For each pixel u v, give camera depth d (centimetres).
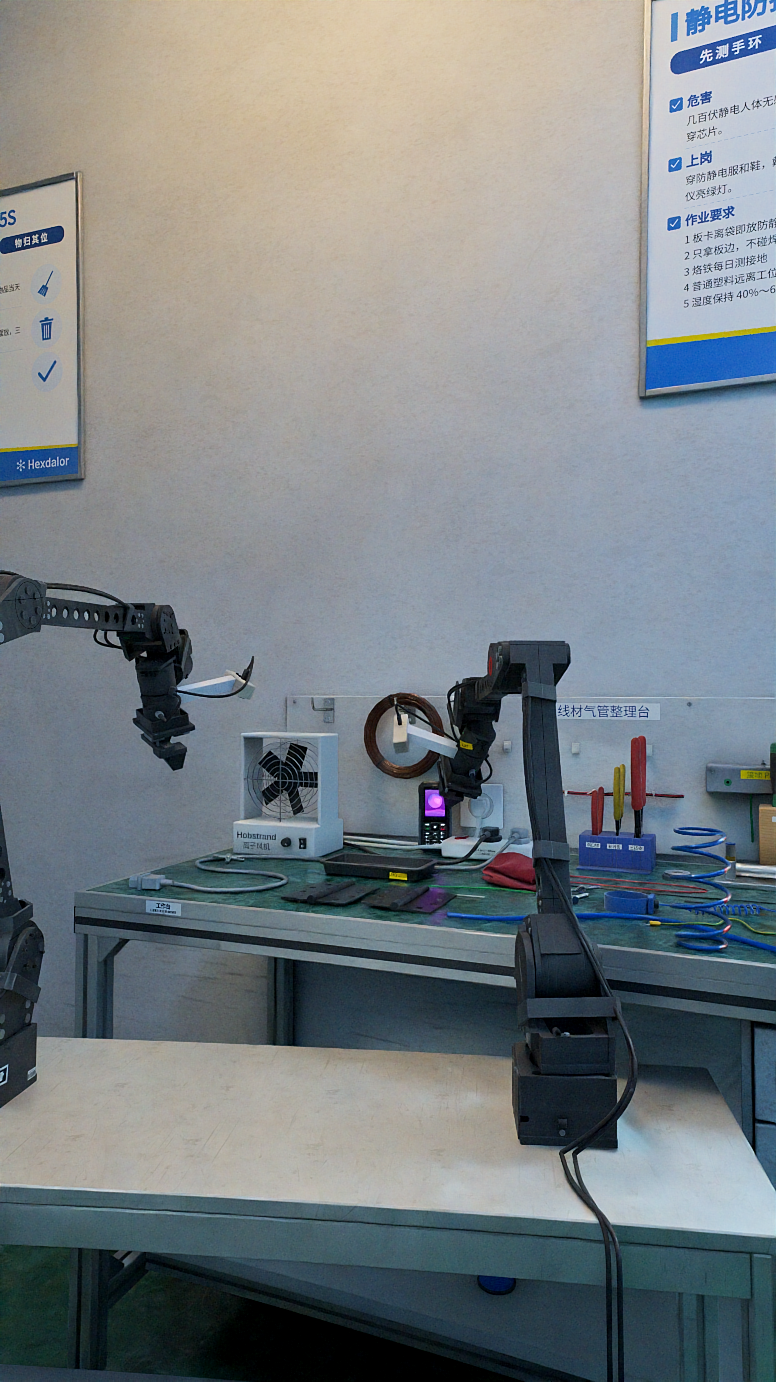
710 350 161.1
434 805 169.9
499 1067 109.2
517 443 174.6
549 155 172.6
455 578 179.2
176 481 204.1
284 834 164.1
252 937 124.9
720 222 160.6
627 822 165.4
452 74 179.9
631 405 166.6
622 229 167.4
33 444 218.8
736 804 158.5
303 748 169.9
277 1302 137.4
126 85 209.2
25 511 220.4
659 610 164.6
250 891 135.5
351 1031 187.4
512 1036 174.6
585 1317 127.9
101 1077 106.6
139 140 207.9
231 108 198.8
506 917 118.9
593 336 169.3
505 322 175.6
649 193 165.2
